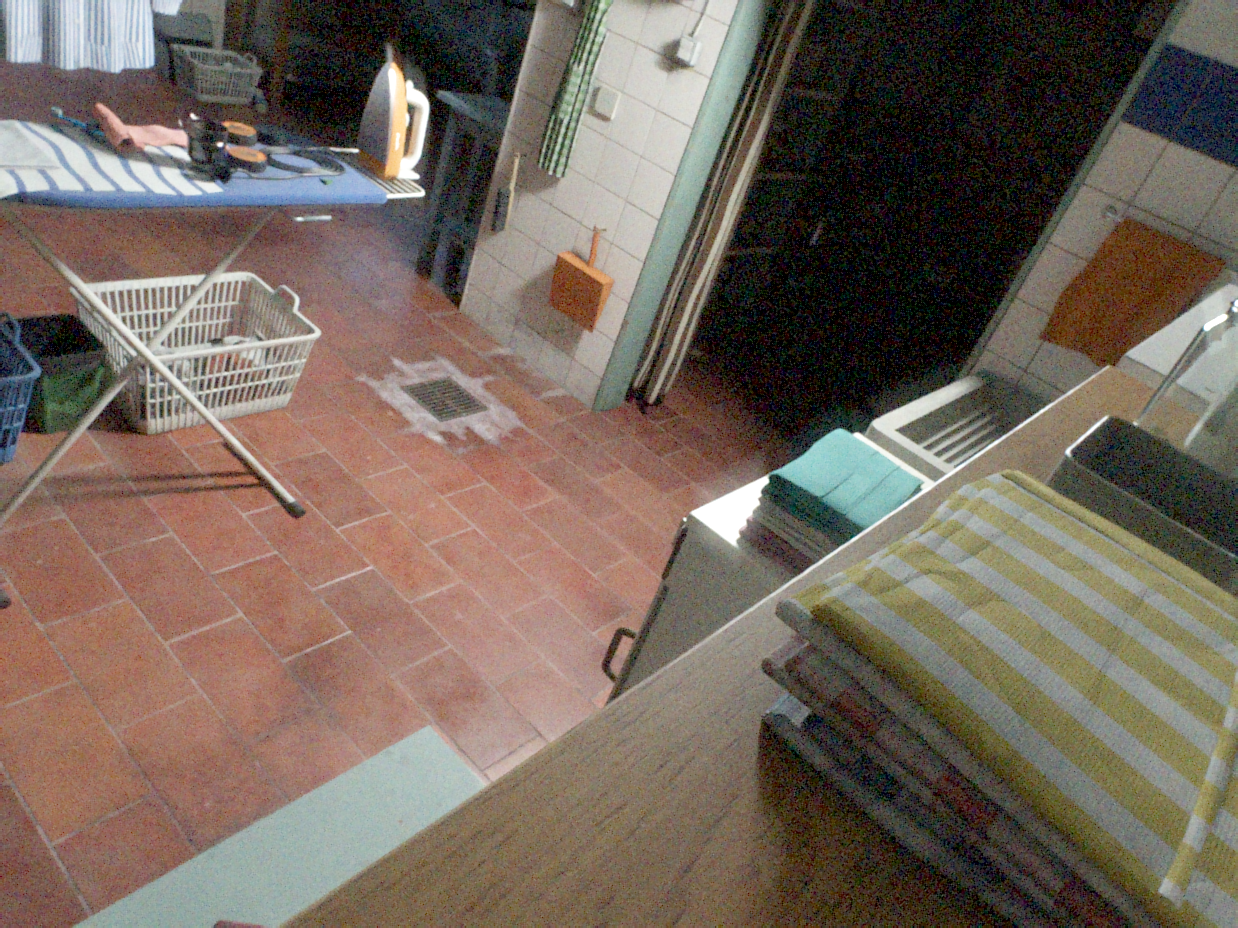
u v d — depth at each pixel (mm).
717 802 240
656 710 261
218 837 1600
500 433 3004
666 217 2943
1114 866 209
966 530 321
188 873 750
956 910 236
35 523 2055
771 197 4202
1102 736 246
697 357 4060
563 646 2273
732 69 2748
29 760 1604
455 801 886
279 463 2508
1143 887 206
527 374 3408
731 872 224
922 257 5835
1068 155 5175
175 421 2458
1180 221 2075
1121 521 411
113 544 2076
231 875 760
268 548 2225
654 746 249
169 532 2163
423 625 2179
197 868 756
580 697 2149
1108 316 2139
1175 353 859
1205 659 297
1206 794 240
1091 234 2194
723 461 3337
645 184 2972
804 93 3659
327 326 3223
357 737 1861
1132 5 4843
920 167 4992
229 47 5158
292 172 1906
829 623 255
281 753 1775
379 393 2968
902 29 4793
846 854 240
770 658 263
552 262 3301
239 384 2532
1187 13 1982
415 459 2729
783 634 309
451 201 4718
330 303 3372
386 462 2671
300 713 1865
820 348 4670
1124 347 2136
